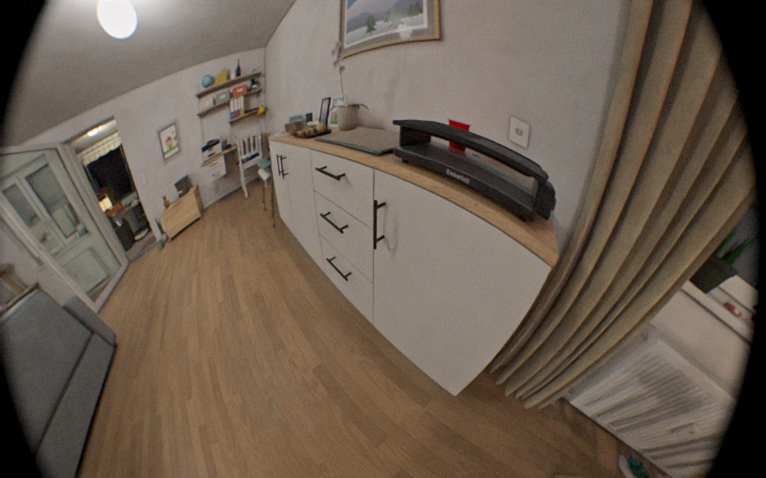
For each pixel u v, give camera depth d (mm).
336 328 1036
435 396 730
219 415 474
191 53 792
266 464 388
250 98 2215
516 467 310
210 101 1528
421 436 580
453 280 459
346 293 1011
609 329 181
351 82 1008
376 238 578
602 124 171
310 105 1448
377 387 789
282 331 981
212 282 1170
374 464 485
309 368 838
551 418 401
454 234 415
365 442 571
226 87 1738
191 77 1122
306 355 892
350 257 828
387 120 952
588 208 230
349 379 816
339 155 630
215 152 1870
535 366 448
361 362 890
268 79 2099
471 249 391
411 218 499
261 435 494
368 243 688
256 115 2477
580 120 239
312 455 489
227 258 1409
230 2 515
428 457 491
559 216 440
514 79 386
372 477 434
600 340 206
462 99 606
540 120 379
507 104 464
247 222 1870
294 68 1427
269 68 1953
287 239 1633
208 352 725
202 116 1626
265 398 655
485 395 672
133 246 1421
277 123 2240
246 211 2073
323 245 1016
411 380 810
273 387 715
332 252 955
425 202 447
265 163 1598
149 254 1306
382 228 602
